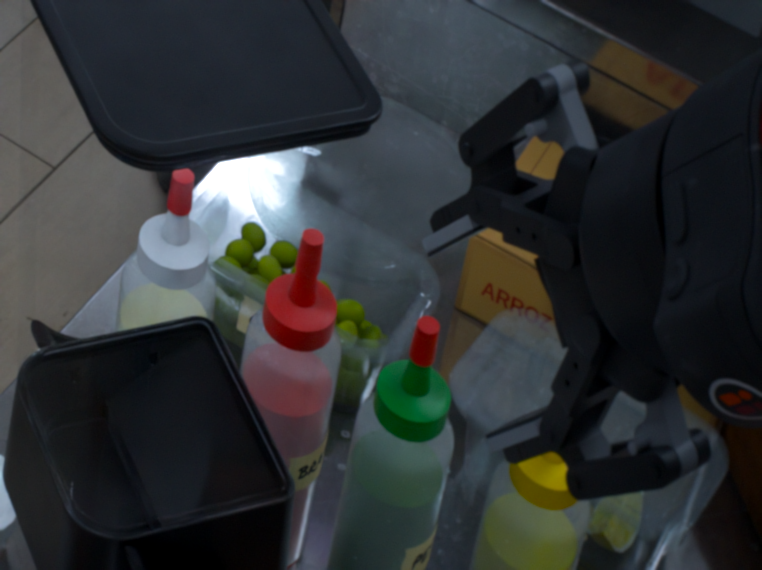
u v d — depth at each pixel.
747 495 1.457
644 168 0.757
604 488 0.841
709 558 1.428
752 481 1.449
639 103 1.597
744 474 1.460
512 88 1.654
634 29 1.593
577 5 1.604
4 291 2.883
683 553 1.428
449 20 1.661
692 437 0.819
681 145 0.736
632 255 0.759
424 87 1.700
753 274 0.687
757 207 0.695
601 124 1.622
